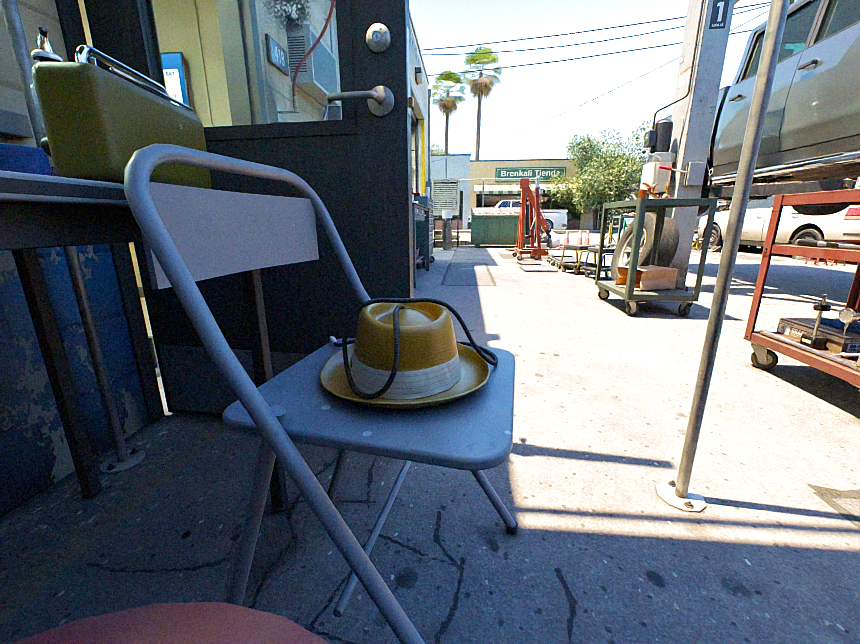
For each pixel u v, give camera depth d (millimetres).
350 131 982
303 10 949
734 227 767
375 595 427
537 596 698
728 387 1571
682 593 703
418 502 933
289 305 1152
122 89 501
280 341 1192
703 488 979
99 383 1016
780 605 681
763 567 755
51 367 859
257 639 182
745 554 785
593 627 645
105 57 518
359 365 533
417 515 892
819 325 1621
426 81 9480
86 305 967
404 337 487
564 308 3000
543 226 6792
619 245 3985
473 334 2318
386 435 424
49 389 984
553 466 1068
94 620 194
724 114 3987
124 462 1082
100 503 933
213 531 847
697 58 3230
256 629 188
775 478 1016
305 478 417
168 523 870
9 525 866
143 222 382
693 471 1045
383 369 497
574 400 1461
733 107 3854
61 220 398
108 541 822
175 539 826
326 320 1142
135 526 862
